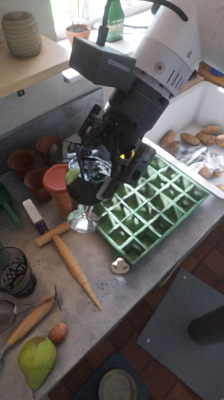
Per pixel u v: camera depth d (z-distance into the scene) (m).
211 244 1.618
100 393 1.119
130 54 0.859
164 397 1.155
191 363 1.221
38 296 0.583
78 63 0.258
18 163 0.790
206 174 1.036
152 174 0.761
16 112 0.727
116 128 0.321
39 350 0.456
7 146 0.757
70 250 0.652
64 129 0.879
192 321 1.317
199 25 0.255
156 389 1.172
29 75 0.476
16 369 0.497
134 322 1.349
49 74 0.503
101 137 0.352
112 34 0.874
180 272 1.498
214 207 0.726
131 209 0.667
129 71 0.251
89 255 0.643
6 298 0.580
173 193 0.729
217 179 1.097
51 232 0.655
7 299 0.579
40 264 0.630
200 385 1.168
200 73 1.187
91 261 0.633
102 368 1.221
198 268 1.524
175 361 1.228
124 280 0.603
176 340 1.283
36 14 0.592
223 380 1.178
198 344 1.270
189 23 0.255
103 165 0.377
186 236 0.672
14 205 0.739
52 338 0.500
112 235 0.643
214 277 1.489
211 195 0.752
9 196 0.751
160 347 1.265
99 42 0.253
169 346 1.267
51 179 0.599
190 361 1.227
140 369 1.221
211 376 1.188
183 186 0.754
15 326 0.545
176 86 0.291
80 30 0.807
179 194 0.711
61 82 0.767
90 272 0.616
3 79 0.468
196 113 1.280
